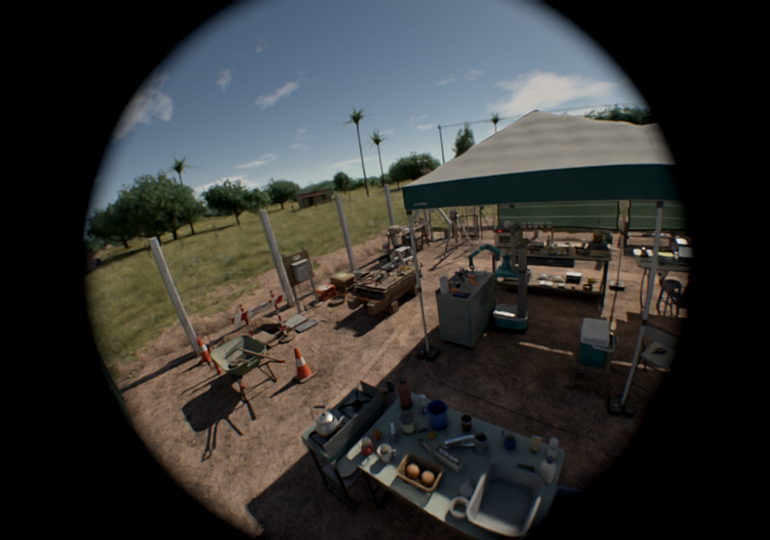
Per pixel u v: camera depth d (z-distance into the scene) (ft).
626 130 6.546
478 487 4.018
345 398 7.201
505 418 8.070
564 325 11.965
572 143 7.250
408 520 5.720
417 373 10.842
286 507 6.309
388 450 5.365
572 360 8.447
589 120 7.880
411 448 5.418
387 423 6.149
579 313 12.590
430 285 19.029
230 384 11.823
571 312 12.821
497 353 11.120
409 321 14.830
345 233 22.935
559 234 24.764
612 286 14.014
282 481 7.104
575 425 7.203
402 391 6.267
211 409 10.321
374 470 5.054
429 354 11.552
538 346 11.001
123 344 16.018
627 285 14.023
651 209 11.817
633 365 6.680
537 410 8.071
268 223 17.568
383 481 4.803
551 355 10.315
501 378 9.744
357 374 11.371
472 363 10.832
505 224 10.804
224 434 8.993
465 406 8.851
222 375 12.567
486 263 21.314
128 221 84.706
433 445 5.398
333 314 17.197
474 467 4.762
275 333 16.788
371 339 13.761
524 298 11.623
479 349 11.591
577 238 22.832
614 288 13.968
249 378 12.109
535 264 14.277
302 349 13.885
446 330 12.058
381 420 6.261
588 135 7.125
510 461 4.714
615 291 13.731
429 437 5.558
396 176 156.130
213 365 13.508
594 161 6.080
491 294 12.944
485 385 9.578
